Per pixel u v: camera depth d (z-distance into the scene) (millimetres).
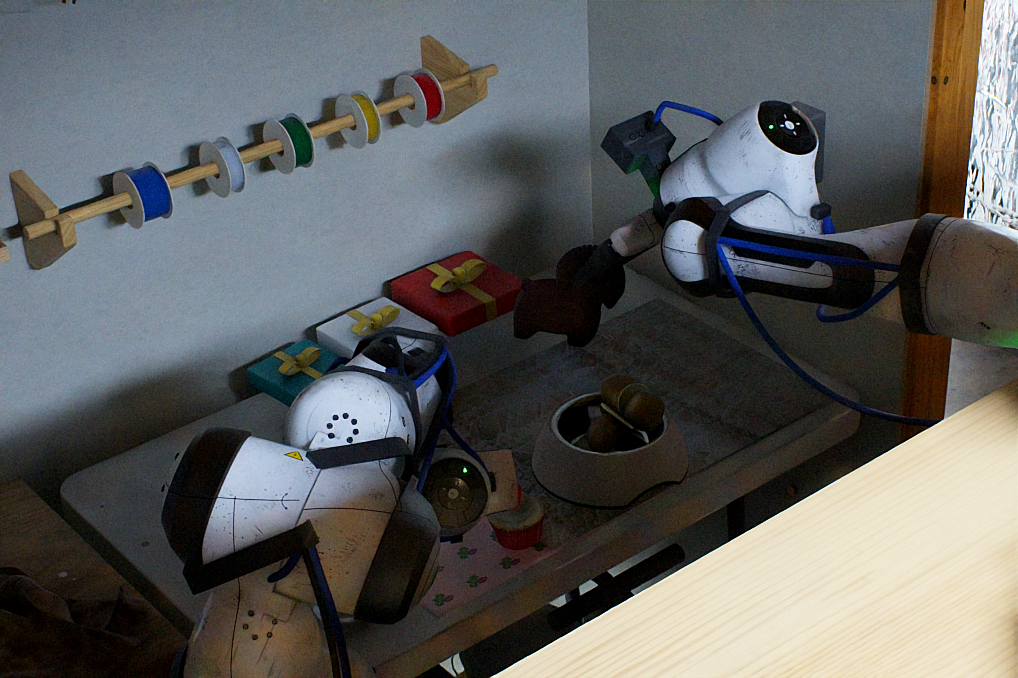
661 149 2001
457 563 2182
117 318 2351
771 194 1855
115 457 2398
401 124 2523
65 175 2220
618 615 677
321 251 2522
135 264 2336
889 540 709
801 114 1858
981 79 3664
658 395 2469
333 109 2439
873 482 742
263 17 2312
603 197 2796
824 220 1845
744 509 2549
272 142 2270
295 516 1379
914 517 721
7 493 2304
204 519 1383
